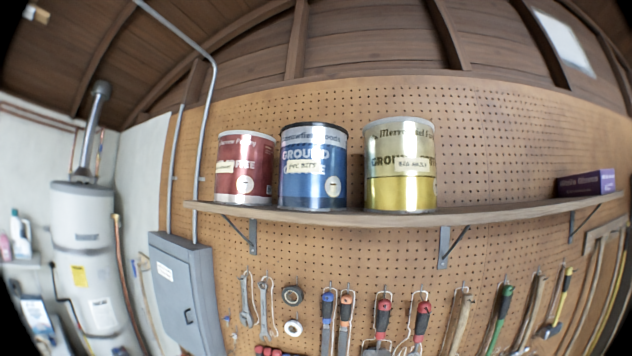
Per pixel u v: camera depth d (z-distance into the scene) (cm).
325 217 30.8
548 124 36.7
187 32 73.3
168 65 86.5
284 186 38.1
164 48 74.4
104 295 47.5
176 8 57.1
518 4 45.5
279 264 54.3
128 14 39.4
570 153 32.3
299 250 53.4
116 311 51.5
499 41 52.4
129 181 87.6
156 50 72.4
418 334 34.4
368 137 37.9
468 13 57.5
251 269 56.5
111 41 48.2
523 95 40.8
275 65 77.3
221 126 68.0
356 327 45.5
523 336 25.4
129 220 83.4
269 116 62.5
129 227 82.8
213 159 66.7
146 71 80.7
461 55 48.9
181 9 59.1
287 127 39.4
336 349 45.4
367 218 29.1
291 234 54.7
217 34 81.9
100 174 86.8
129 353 43.9
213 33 82.0
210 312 53.8
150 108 106.3
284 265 53.9
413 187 31.2
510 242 37.6
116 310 51.9
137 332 60.2
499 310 32.0
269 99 63.6
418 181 31.3
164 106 99.3
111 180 96.8
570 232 28.5
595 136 26.2
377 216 28.7
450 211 30.4
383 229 48.5
